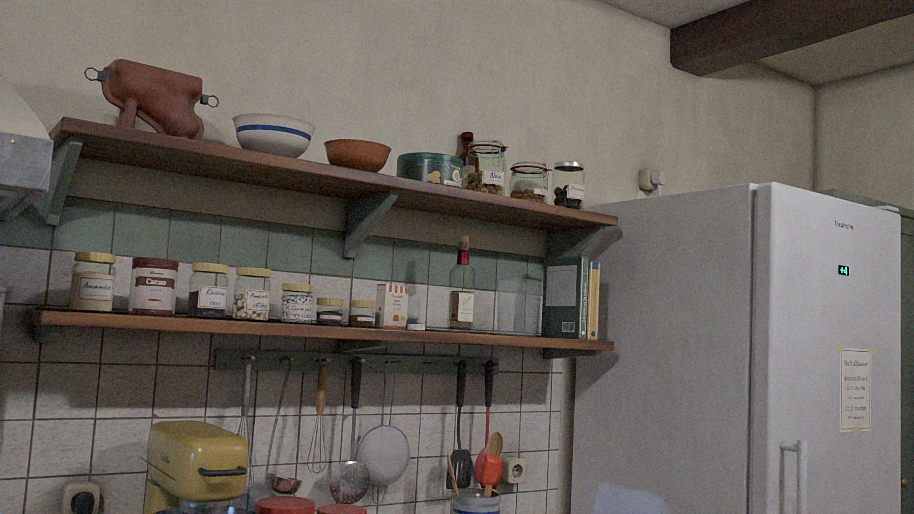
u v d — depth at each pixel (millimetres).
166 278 1517
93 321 1394
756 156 2950
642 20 2623
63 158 1452
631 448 2138
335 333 1661
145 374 1673
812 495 1888
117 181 1658
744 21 2457
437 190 1826
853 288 2037
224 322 1527
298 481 1751
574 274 2119
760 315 1856
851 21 2250
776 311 1840
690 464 1976
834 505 1939
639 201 2202
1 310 1452
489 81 2241
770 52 2514
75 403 1593
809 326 1914
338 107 1963
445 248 2127
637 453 2119
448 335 1824
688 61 2644
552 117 2372
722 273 1954
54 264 1583
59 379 1579
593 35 2488
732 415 1891
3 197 1194
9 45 1555
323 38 1949
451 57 2169
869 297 2080
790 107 3093
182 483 1378
